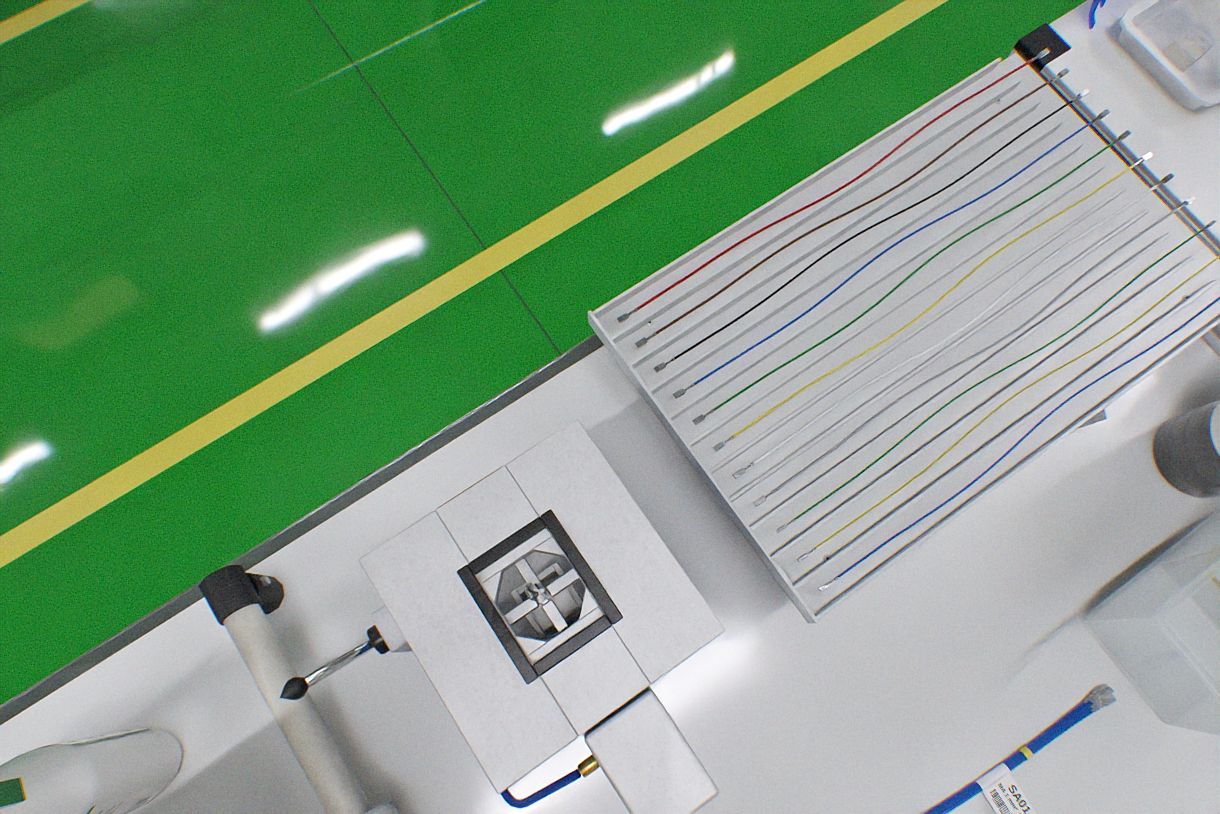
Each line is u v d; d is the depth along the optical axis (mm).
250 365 1698
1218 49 673
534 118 1871
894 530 540
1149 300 588
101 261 1763
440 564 463
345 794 519
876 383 569
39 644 1537
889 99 1892
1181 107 661
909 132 627
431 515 470
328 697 605
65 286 1745
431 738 597
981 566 635
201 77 1897
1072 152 612
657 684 609
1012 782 587
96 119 1863
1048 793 589
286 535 638
